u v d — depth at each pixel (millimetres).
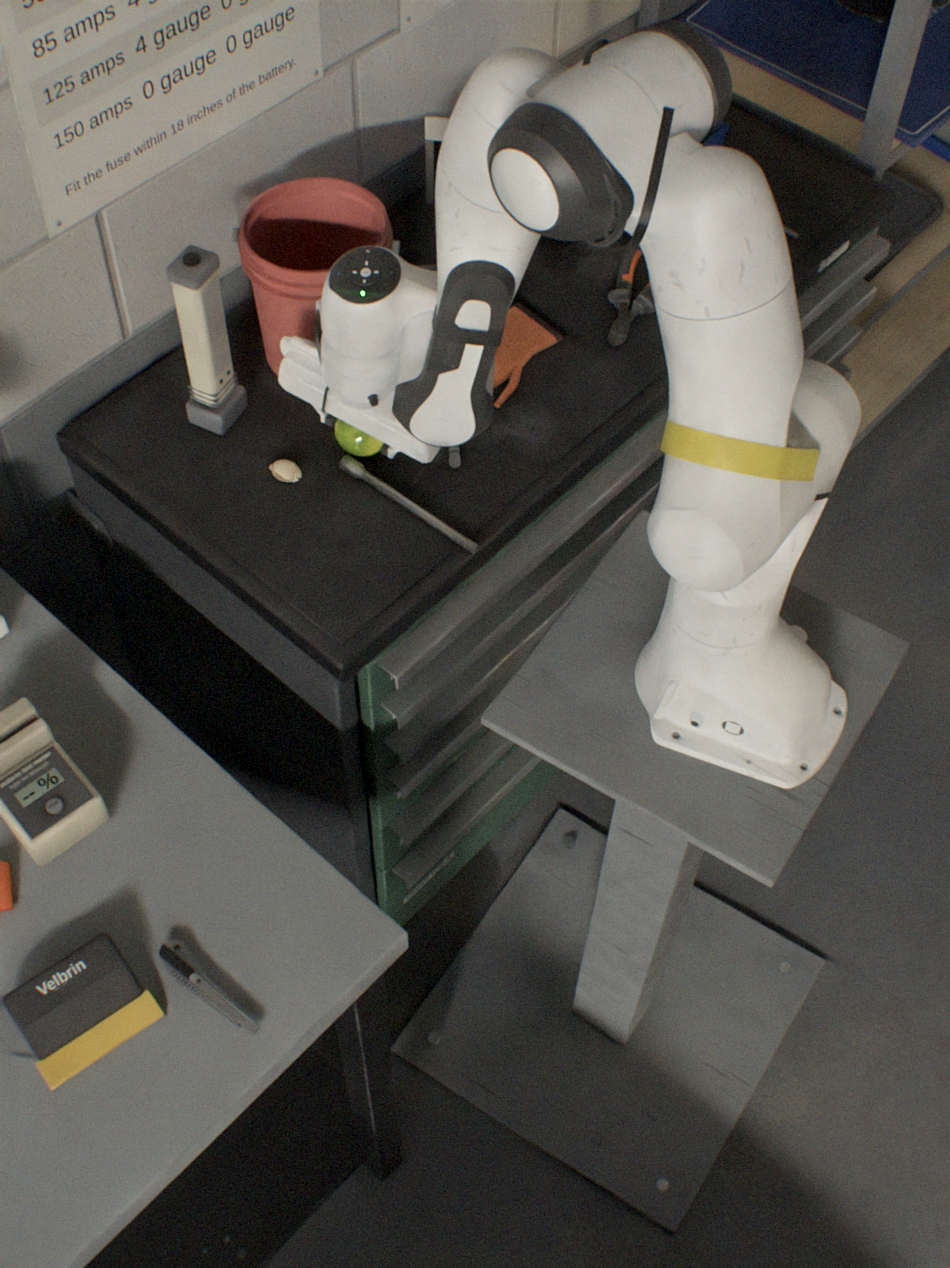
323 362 1505
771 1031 2289
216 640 1784
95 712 1584
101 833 1498
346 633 1553
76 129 1495
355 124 1850
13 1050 1362
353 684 1623
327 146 1833
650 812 1431
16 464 1734
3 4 1333
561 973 2343
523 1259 2094
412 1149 2187
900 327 3052
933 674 2705
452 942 2385
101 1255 1882
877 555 2869
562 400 1756
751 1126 2212
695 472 1167
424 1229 2117
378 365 1474
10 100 1413
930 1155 2185
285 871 1477
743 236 1048
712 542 1163
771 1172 2171
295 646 1602
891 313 3077
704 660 1398
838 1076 2259
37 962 1414
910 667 2714
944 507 2944
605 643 1548
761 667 1404
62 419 1751
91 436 1714
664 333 1137
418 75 1888
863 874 2464
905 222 2594
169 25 1507
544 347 1800
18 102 1416
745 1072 2250
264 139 1735
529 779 2268
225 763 2108
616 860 1823
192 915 1447
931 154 2749
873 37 2262
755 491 1161
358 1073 1735
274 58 1658
